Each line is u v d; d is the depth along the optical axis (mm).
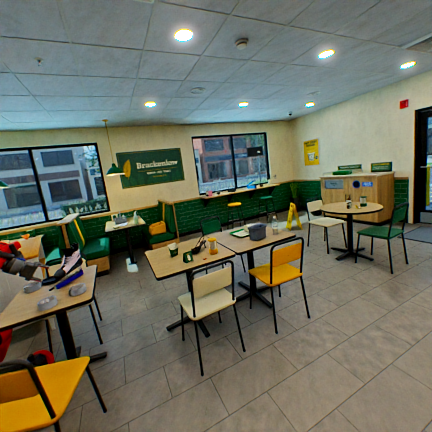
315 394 1451
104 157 4695
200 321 2232
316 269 3061
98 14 1568
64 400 1147
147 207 5147
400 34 2413
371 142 4749
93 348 2130
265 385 1553
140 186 5050
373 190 4346
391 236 2690
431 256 3002
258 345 1904
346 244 3627
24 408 1139
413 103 4004
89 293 1656
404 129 4192
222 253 2094
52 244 4443
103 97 3057
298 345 1850
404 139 4220
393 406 1326
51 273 2293
